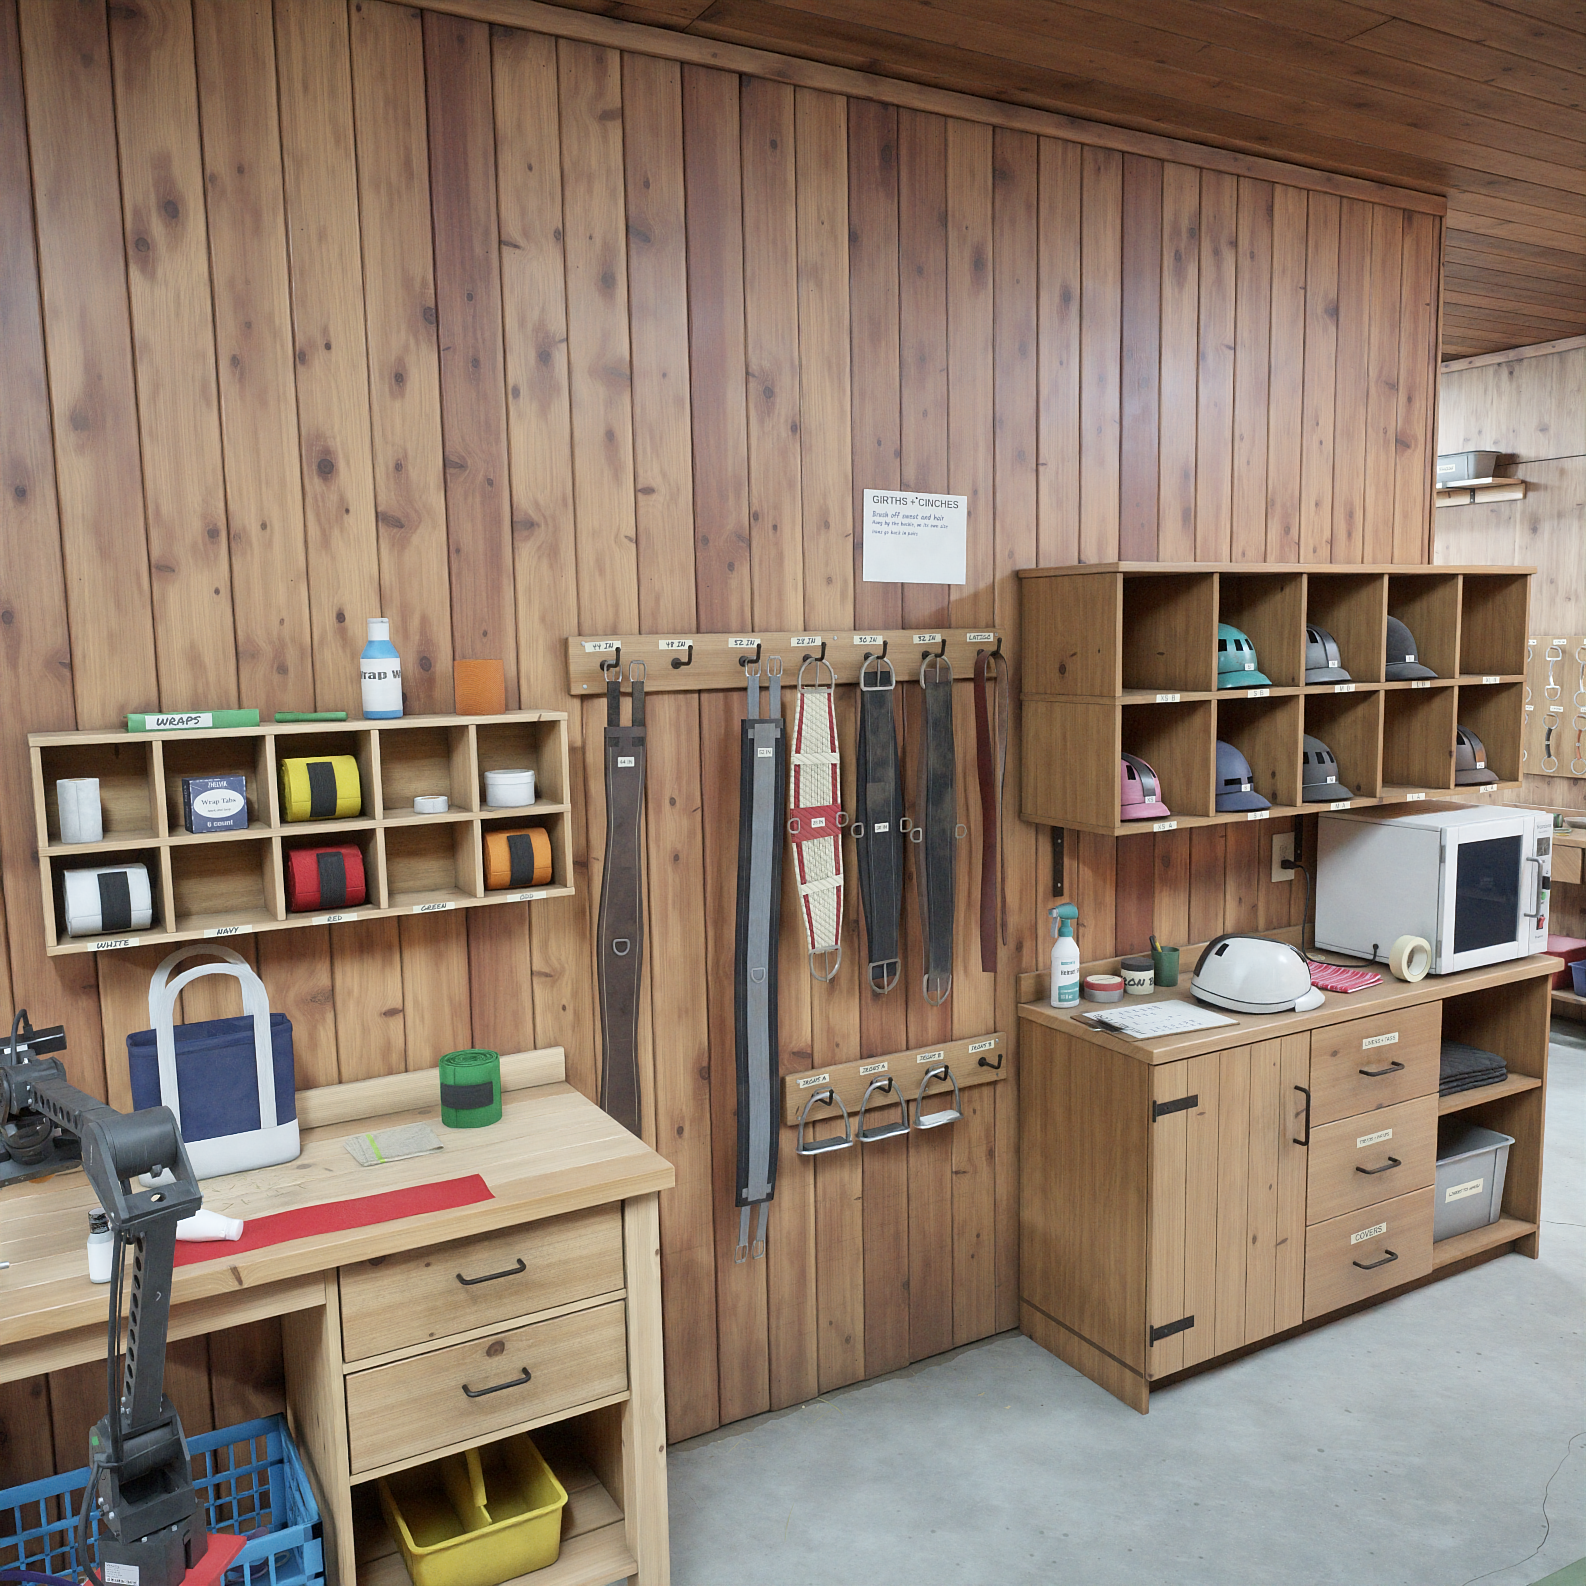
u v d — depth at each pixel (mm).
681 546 2835
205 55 2318
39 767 2167
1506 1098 3876
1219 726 3535
